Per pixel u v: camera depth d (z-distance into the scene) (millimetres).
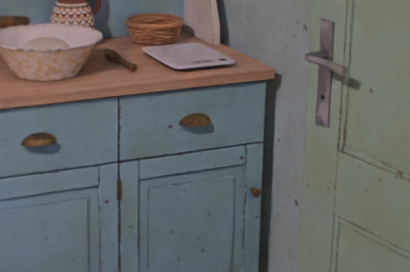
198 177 2687
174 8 3019
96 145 2524
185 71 2621
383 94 2070
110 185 2571
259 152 2742
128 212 2614
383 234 2119
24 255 2520
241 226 2790
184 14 3032
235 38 2924
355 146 2163
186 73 2602
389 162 2084
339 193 2217
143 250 2673
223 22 2976
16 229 2491
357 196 2170
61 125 2468
